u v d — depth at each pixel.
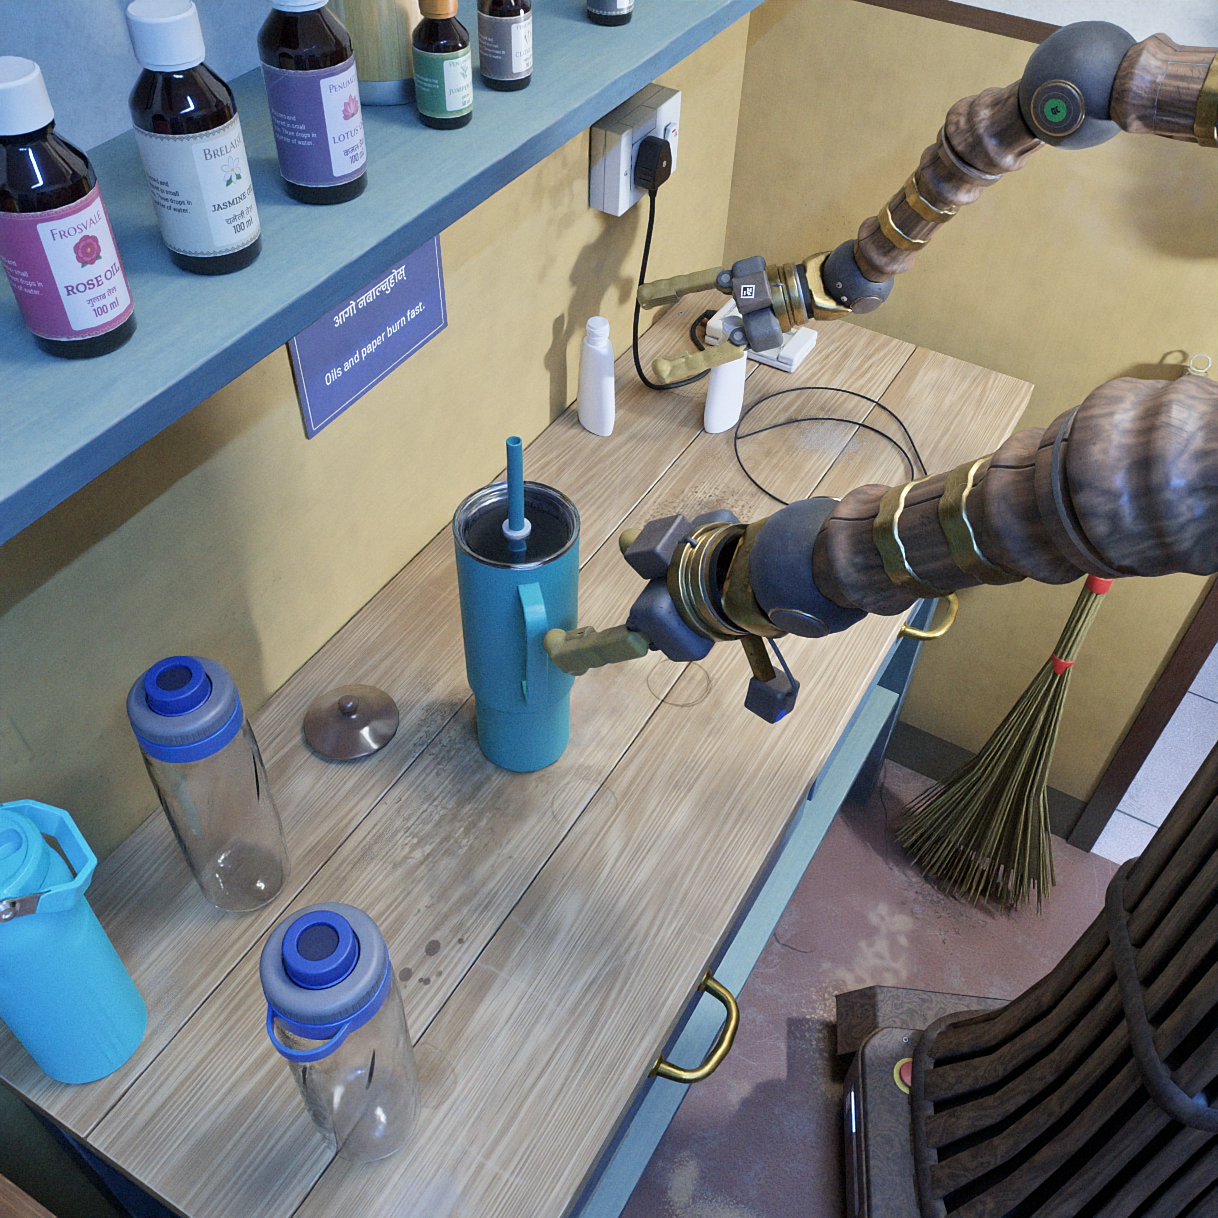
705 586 0.659
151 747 0.749
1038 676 1.648
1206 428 0.399
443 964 0.881
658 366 1.214
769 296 1.169
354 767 1.000
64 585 0.784
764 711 0.714
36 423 0.498
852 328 1.488
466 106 0.695
